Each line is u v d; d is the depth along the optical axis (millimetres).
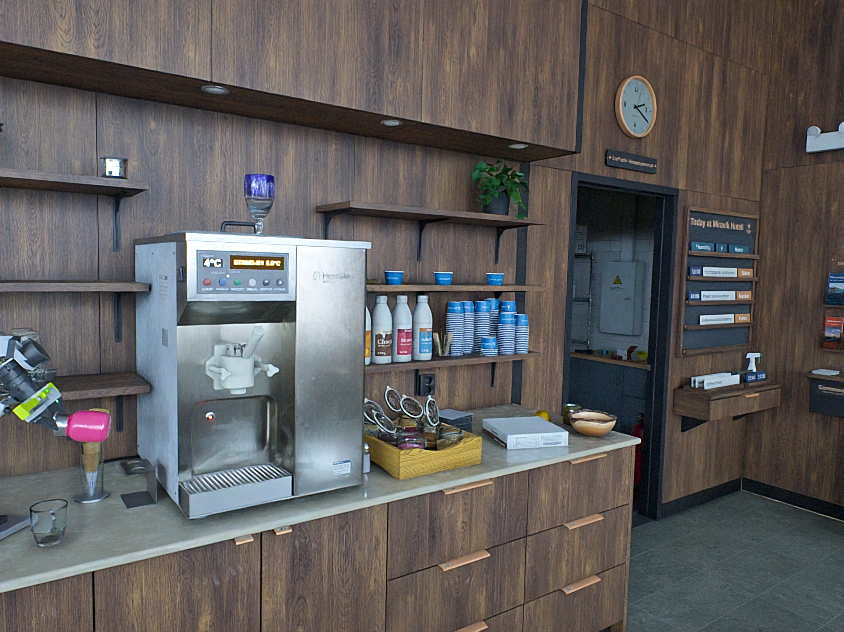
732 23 4062
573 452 2330
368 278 2619
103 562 1401
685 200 3912
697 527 3908
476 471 2082
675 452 4069
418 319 2499
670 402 3991
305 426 1750
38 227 1921
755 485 4533
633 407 4862
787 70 4279
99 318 2046
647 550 3565
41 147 1910
